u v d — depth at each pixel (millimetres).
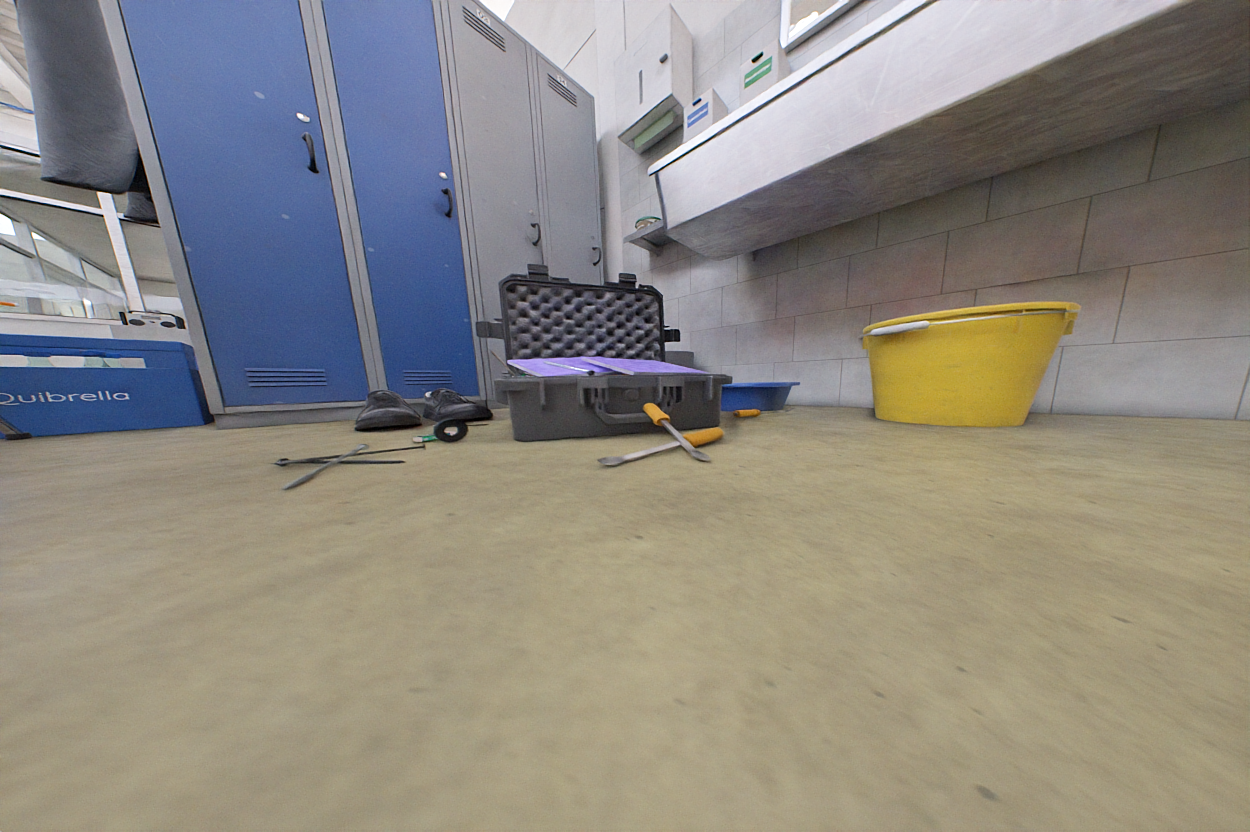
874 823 61
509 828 61
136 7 585
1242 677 89
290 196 742
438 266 973
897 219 810
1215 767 69
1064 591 125
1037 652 98
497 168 1074
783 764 71
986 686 88
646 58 1092
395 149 874
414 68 888
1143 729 76
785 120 585
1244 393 542
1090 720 78
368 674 95
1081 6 370
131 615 122
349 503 237
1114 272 610
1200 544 157
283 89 720
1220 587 126
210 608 125
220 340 687
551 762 72
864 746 74
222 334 689
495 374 1131
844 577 137
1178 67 404
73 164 632
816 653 99
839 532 177
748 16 974
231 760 74
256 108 695
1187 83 426
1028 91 433
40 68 605
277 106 716
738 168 660
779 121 592
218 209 671
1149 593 123
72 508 238
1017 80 417
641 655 100
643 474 296
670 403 515
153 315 2513
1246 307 531
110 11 568
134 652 105
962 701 84
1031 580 132
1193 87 432
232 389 705
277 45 709
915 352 550
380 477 303
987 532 173
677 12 1135
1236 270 532
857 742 75
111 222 2536
